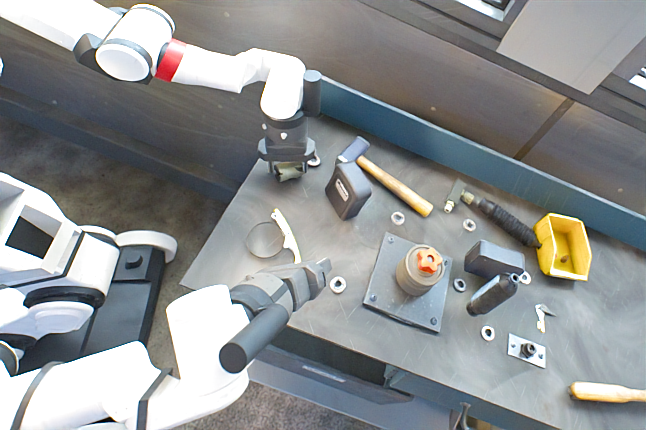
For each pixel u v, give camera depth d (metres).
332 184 1.007
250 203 0.964
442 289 0.981
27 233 0.911
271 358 1.255
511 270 1.002
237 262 0.876
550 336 1.013
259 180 1.006
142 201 1.748
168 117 1.626
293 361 1.204
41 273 0.886
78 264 0.966
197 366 0.486
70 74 1.581
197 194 1.844
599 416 0.936
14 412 0.455
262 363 1.332
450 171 1.228
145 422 0.473
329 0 1.140
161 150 1.775
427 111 1.324
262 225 0.942
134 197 1.747
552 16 1.027
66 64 1.548
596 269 1.187
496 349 0.949
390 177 1.107
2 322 1.080
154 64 0.771
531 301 1.054
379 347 0.868
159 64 0.783
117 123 1.724
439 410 1.421
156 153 1.760
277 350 1.177
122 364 0.483
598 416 0.935
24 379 0.479
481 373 0.905
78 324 1.037
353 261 0.962
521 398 0.902
